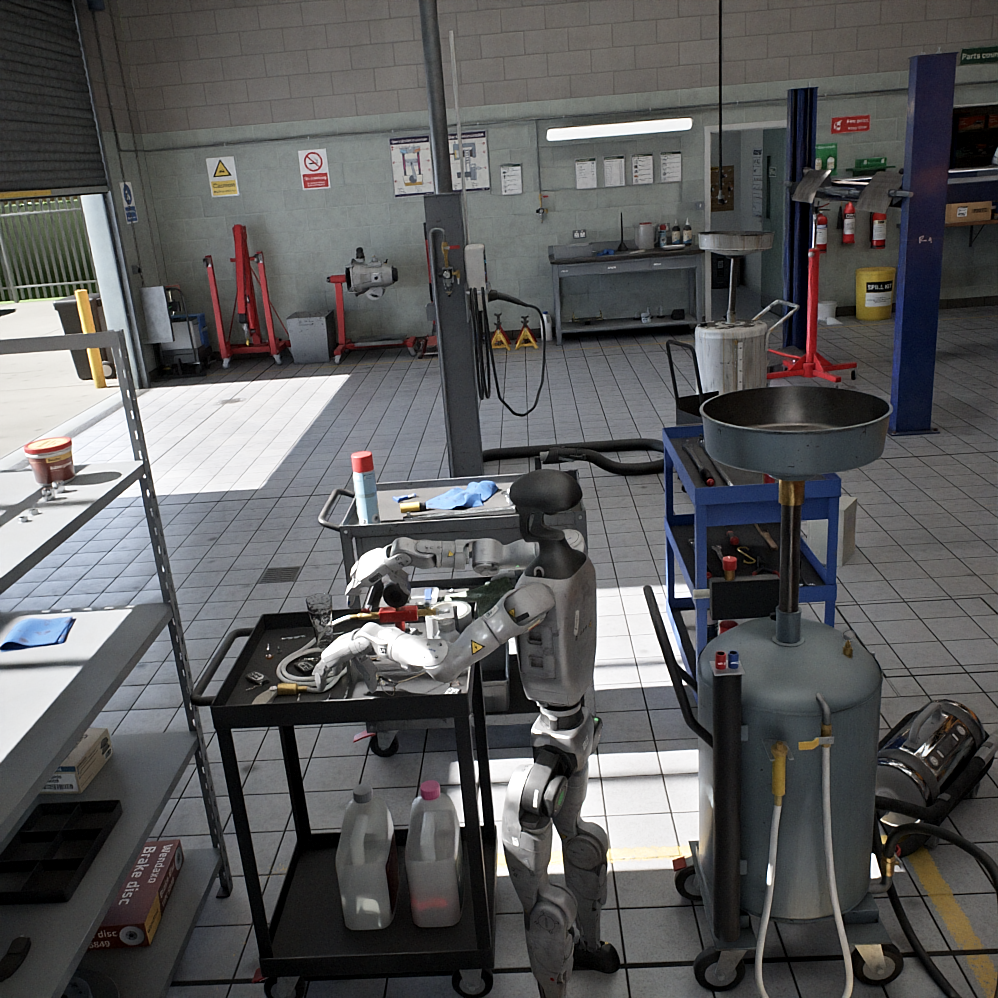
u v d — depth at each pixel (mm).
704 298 10806
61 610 2502
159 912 2488
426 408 8185
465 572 4821
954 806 2703
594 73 10095
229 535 5589
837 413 2145
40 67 8160
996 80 9970
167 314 9897
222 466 6971
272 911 2686
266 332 11053
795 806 2100
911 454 6041
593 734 2174
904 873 2641
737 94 10123
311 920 2444
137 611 2460
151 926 2427
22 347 2294
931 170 5934
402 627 2305
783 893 2179
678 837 2849
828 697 2035
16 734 1937
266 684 2225
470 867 2181
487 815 2657
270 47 10092
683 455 3505
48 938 1927
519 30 9981
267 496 6226
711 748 2200
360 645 1960
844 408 2130
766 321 10891
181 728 3633
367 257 10756
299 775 2631
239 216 10649
